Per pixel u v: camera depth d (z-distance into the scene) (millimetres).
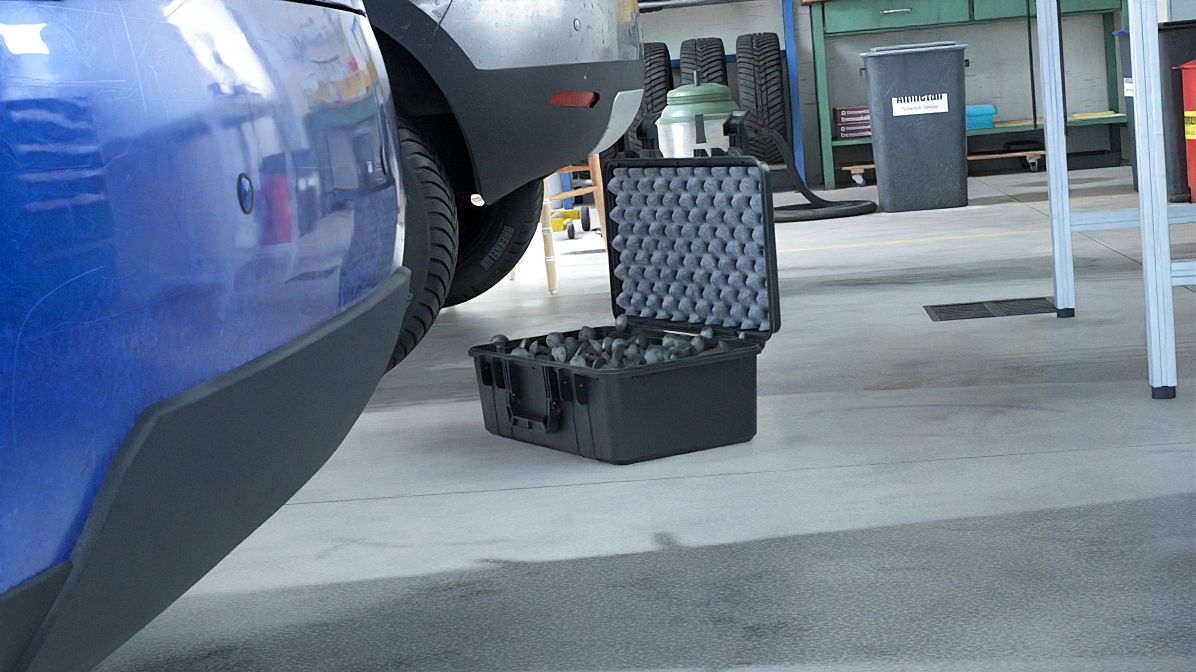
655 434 3050
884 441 3050
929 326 4292
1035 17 9002
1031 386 3426
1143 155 3151
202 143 1130
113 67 1032
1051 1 4163
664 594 2261
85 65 1003
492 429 3391
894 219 7197
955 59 7398
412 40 3669
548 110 3837
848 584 2235
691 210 3311
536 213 5263
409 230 3708
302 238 1307
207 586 2491
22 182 932
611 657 2032
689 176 3308
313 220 1338
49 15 984
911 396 3431
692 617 2155
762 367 3913
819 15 9068
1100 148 9598
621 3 4192
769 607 2168
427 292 3726
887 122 7454
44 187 950
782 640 2039
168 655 2185
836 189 9145
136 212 1034
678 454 3086
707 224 3278
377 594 2376
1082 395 3296
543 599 2286
